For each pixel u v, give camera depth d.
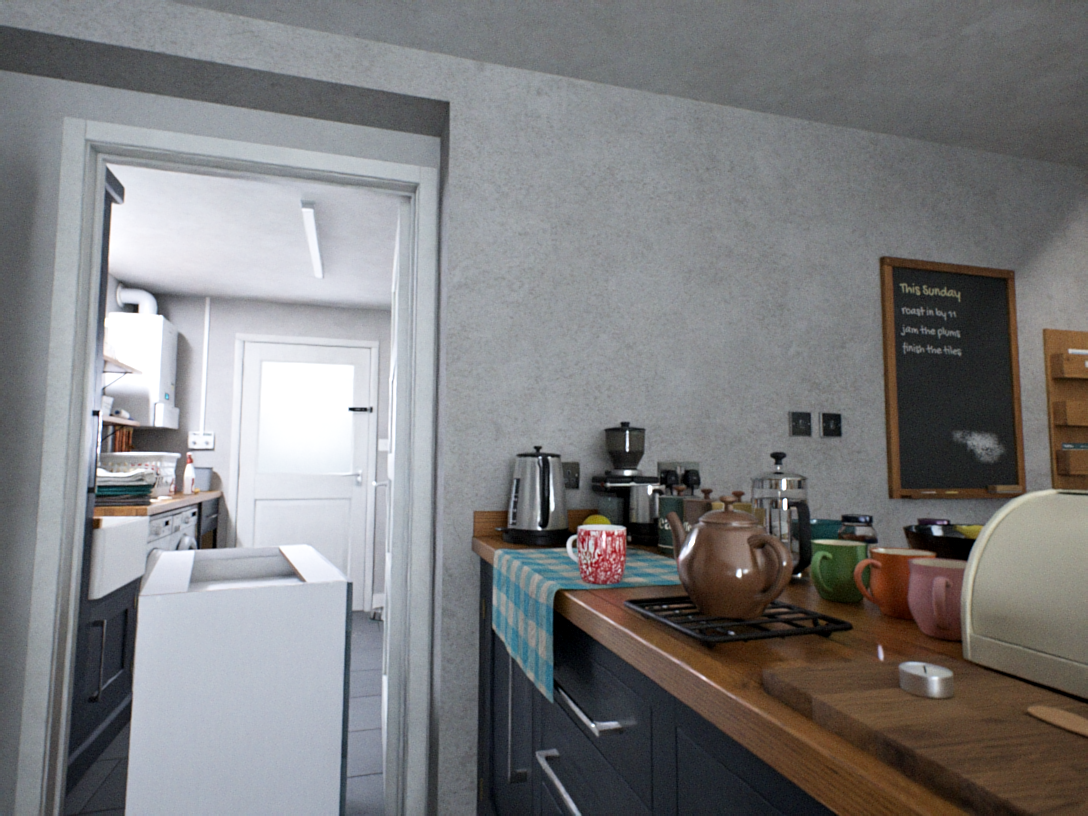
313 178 2.042
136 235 3.474
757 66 1.970
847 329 2.256
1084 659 0.574
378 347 5.072
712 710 0.614
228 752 1.492
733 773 0.625
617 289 2.019
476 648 1.811
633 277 2.038
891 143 2.374
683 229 2.102
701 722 0.680
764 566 0.777
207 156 1.917
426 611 1.980
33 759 1.678
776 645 0.743
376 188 2.108
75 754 2.279
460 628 1.803
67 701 1.770
